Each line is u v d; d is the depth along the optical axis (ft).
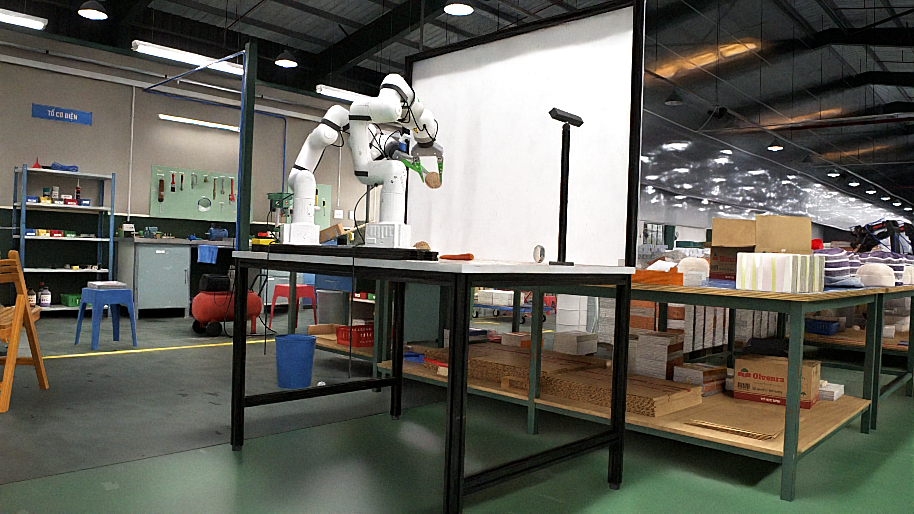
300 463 8.490
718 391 11.080
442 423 10.781
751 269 8.102
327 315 22.149
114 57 24.249
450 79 10.367
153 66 25.330
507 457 9.096
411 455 9.027
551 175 8.940
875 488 8.149
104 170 24.162
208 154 27.134
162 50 20.323
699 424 8.760
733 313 16.805
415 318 19.440
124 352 16.156
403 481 7.990
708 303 8.425
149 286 23.142
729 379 11.550
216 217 27.362
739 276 8.225
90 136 23.754
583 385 10.114
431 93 10.680
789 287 7.736
